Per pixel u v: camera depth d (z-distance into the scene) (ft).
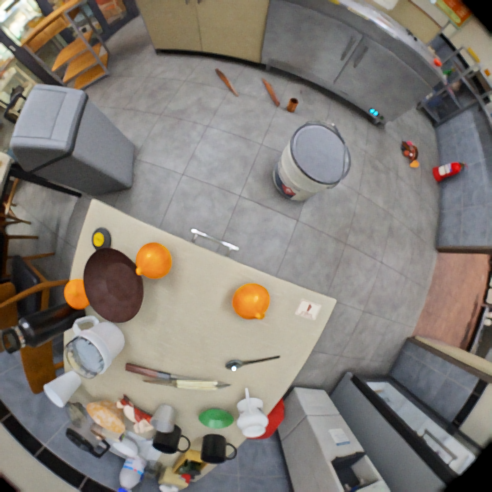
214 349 1.345
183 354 1.343
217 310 1.355
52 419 1.135
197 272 1.363
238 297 1.159
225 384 1.323
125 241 1.369
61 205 3.817
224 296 1.359
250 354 1.344
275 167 3.682
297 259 3.789
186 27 2.771
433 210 3.837
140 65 3.953
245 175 3.837
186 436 1.306
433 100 3.095
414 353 3.128
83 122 1.954
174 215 3.811
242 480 1.448
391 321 3.739
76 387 1.194
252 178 3.836
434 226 3.821
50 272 3.763
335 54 2.366
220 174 3.837
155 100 3.900
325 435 1.937
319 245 3.798
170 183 3.831
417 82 1.662
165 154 3.850
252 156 3.850
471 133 1.958
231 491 1.151
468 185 2.496
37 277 2.421
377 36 1.400
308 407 2.842
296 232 3.805
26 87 2.147
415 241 3.805
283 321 1.353
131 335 1.346
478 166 1.949
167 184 3.830
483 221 1.879
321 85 3.593
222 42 3.183
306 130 2.548
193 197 3.822
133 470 0.936
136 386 1.328
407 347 3.515
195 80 3.919
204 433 1.310
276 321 1.353
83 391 1.314
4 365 1.190
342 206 3.824
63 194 3.826
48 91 1.283
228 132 3.867
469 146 2.207
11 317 1.579
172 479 1.038
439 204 3.846
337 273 3.781
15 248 3.776
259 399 1.280
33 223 3.802
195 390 1.331
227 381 1.336
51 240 3.789
